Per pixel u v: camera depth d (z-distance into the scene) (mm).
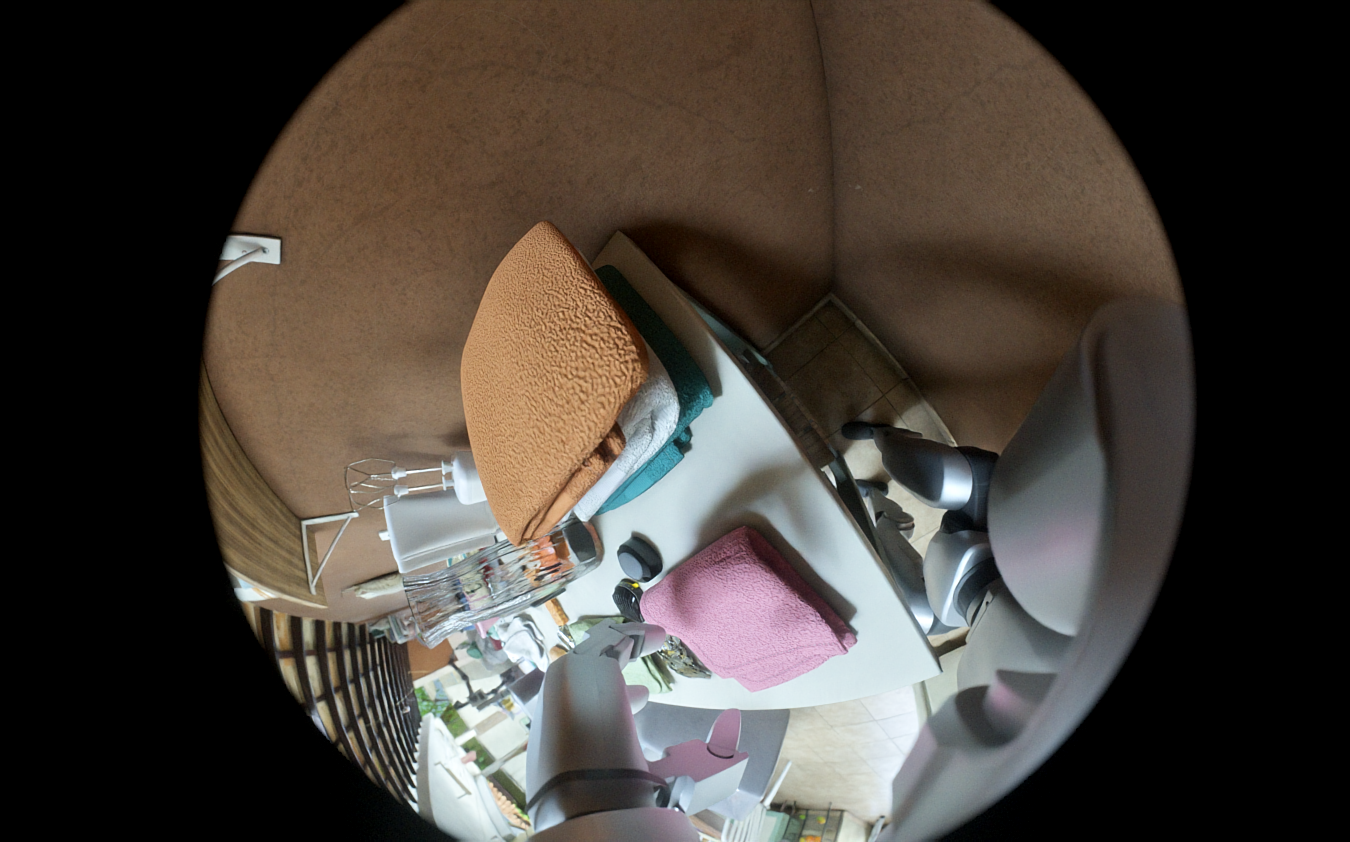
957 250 229
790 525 164
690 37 96
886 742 557
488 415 141
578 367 102
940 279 305
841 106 186
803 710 850
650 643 134
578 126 139
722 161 241
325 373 119
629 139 173
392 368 191
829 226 475
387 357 178
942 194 184
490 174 132
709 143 212
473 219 153
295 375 85
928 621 211
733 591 153
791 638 139
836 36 92
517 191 160
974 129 85
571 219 218
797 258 533
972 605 134
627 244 241
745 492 181
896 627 119
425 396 256
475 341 167
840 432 890
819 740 761
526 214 184
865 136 205
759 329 781
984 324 266
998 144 76
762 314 698
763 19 85
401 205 97
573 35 66
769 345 961
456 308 209
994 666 62
